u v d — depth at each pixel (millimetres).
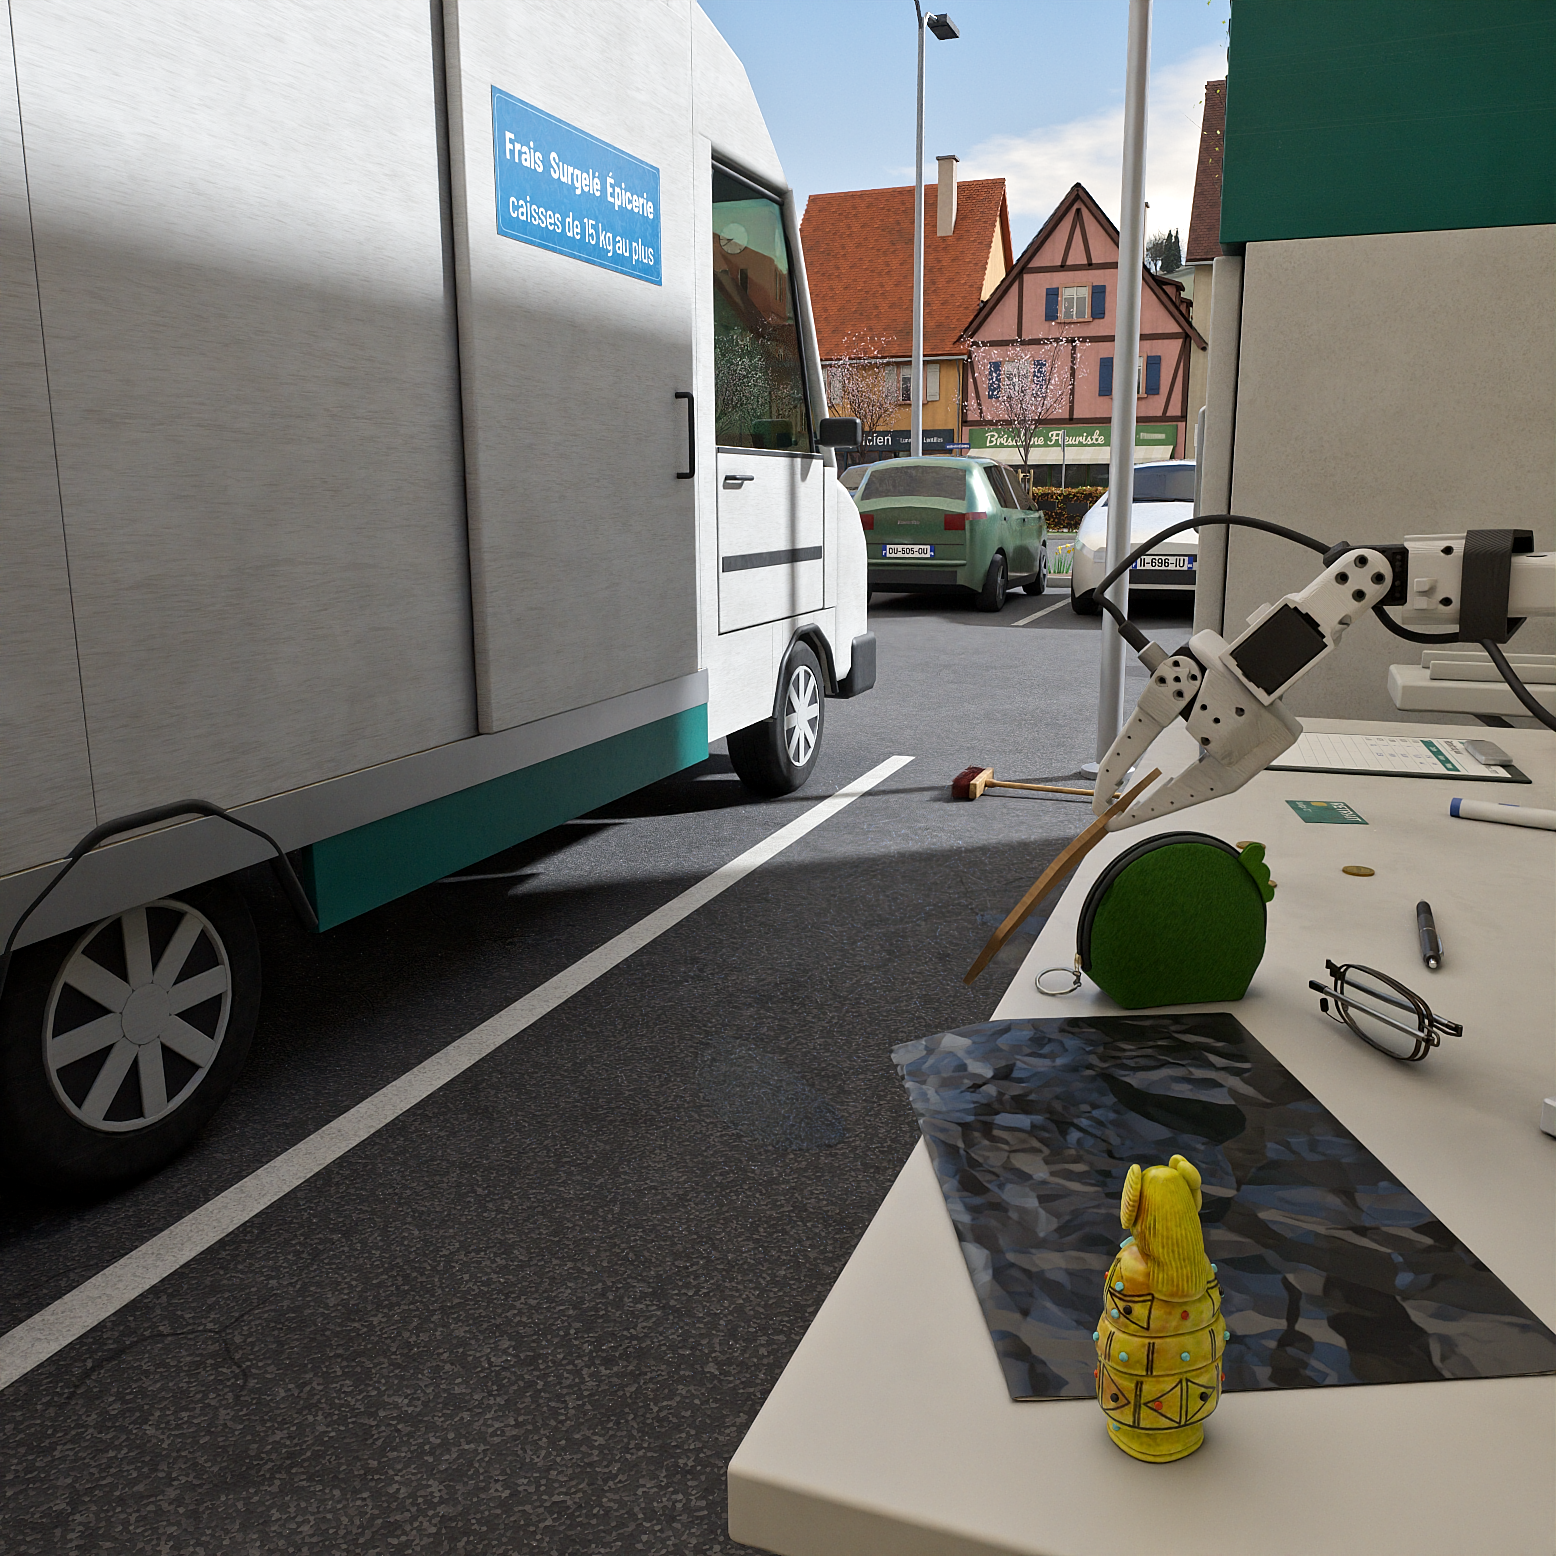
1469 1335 449
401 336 2611
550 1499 1525
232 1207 2158
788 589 4839
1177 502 12385
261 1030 2883
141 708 2076
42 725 1910
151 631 2084
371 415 2544
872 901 3779
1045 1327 456
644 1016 2954
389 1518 1496
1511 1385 425
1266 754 586
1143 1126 602
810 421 5020
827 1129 2422
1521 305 1873
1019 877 4006
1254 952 749
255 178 2219
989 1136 593
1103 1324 395
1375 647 2031
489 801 3022
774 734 4873
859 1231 2085
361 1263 2001
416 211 2626
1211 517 615
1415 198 1894
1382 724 1646
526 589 3023
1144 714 613
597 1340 1817
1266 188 1962
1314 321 1973
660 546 3648
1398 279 1922
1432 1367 433
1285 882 981
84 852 1988
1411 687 1732
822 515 5131
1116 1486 384
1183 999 747
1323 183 1933
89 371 1941
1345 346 1965
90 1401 1691
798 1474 390
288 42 2265
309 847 2476
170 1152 2266
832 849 4335
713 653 4246
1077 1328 456
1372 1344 445
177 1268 1986
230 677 2249
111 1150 2146
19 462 1844
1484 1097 630
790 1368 438
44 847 1927
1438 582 531
